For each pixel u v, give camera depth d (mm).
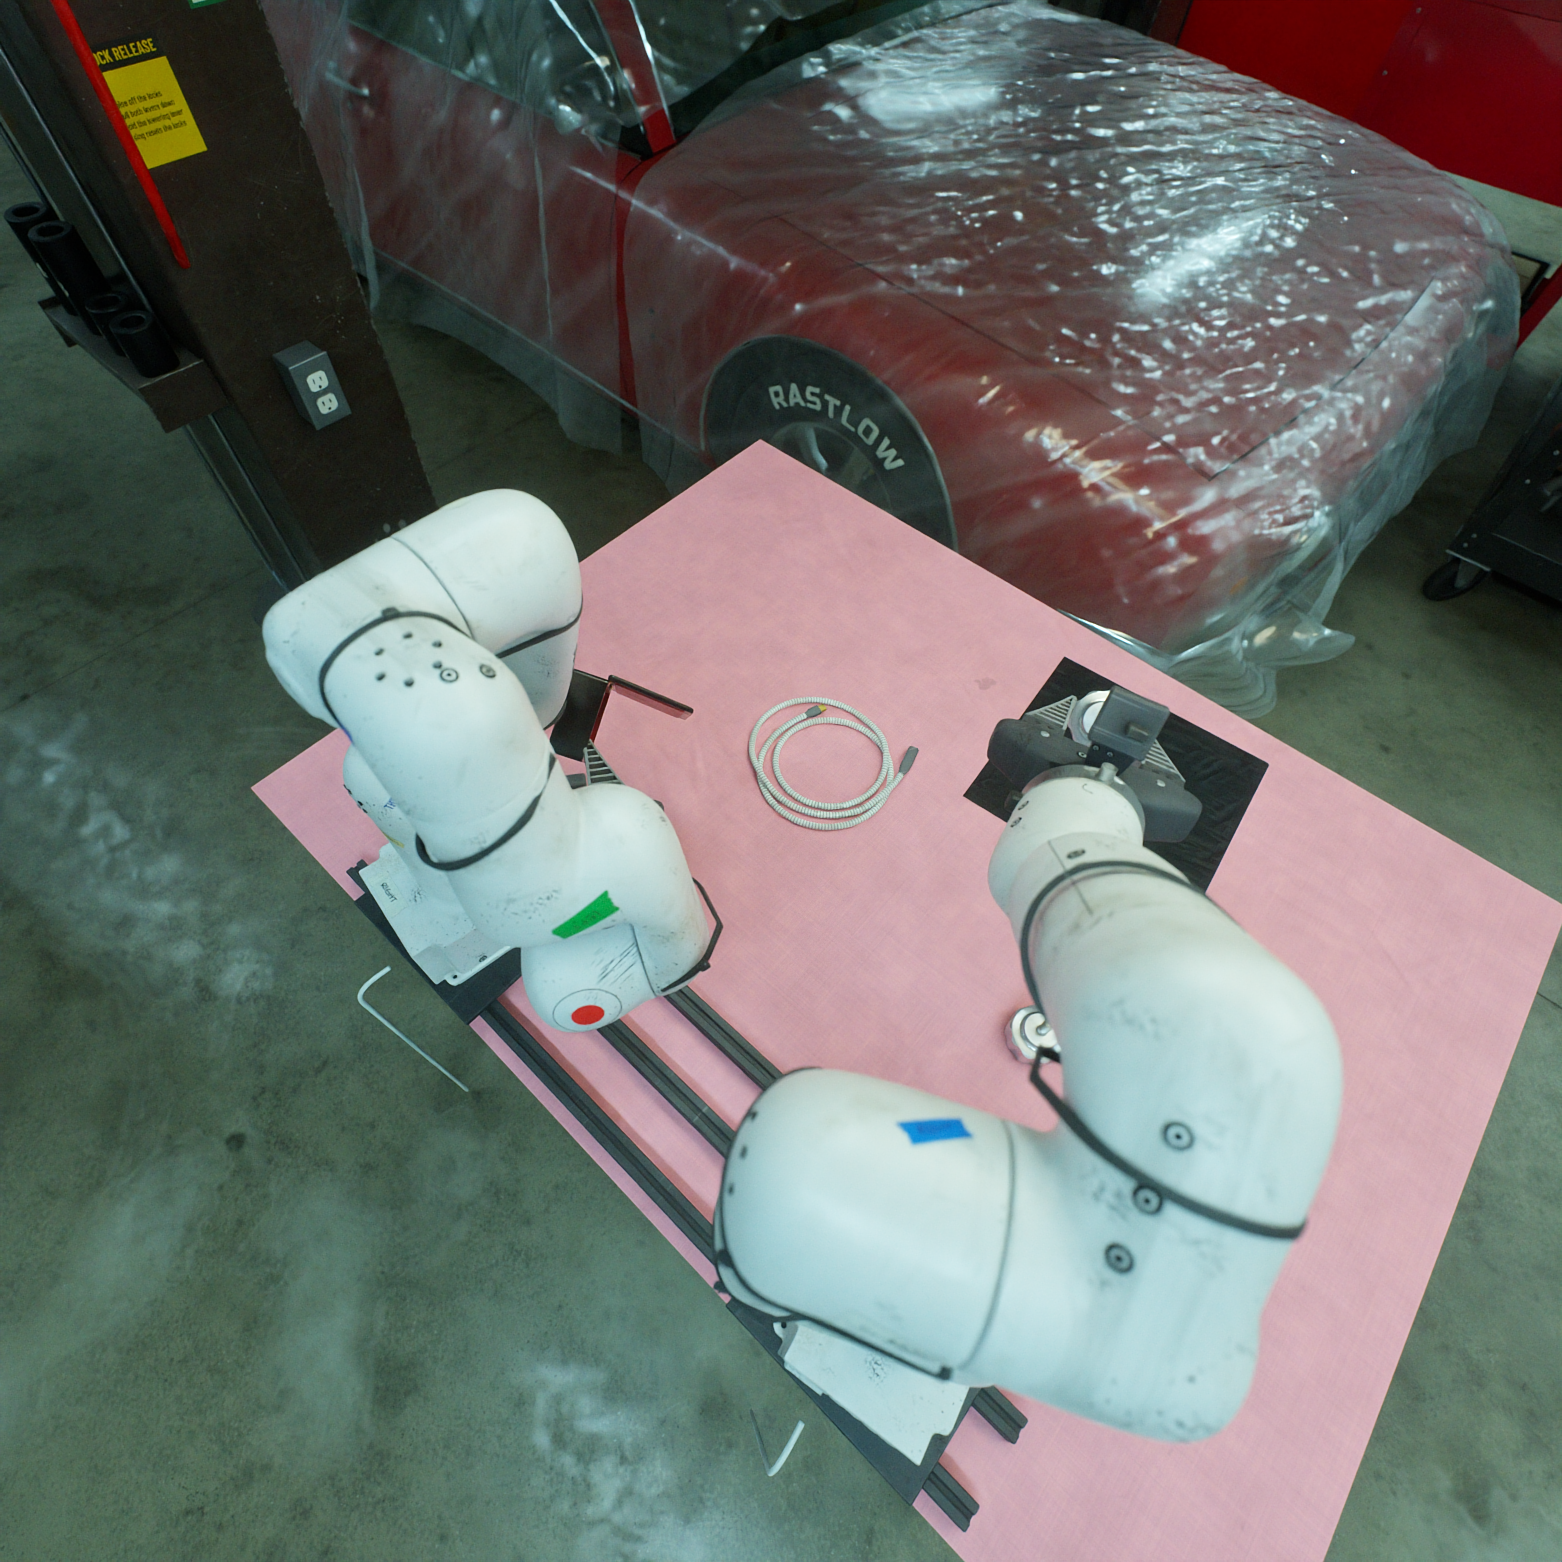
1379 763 2015
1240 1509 607
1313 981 827
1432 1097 768
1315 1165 236
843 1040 786
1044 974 322
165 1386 1314
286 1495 1247
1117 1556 592
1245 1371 244
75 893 1762
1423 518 2507
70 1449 1270
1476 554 2115
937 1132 276
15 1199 1451
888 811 923
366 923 1740
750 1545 1227
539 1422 1300
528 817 402
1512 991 825
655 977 524
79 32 925
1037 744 571
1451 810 1946
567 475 2531
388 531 1752
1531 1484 1282
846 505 1198
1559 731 2079
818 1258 261
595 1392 1321
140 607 2203
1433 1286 1423
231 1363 1332
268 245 1283
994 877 475
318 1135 1517
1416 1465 1292
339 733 964
